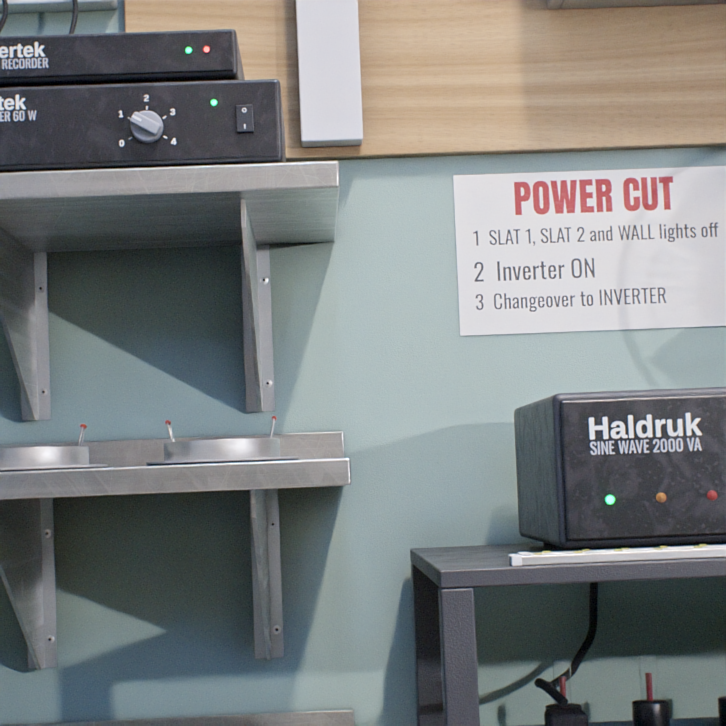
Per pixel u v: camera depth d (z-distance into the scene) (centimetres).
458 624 118.7
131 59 134.0
